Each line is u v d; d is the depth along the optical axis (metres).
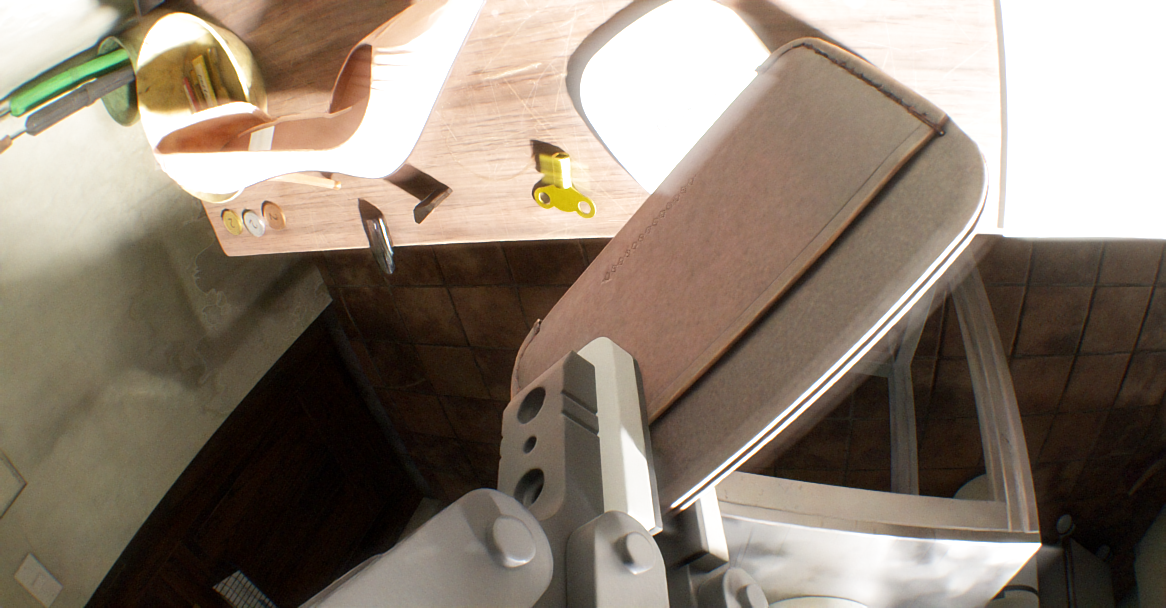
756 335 0.086
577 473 0.078
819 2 0.250
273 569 1.548
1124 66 0.190
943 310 1.160
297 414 1.731
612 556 0.064
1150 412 1.043
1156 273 0.877
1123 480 1.149
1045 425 1.205
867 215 0.077
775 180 0.094
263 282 1.521
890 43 0.248
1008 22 0.212
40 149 0.846
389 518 2.100
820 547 0.487
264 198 0.446
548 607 0.059
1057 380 1.127
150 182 1.154
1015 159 0.248
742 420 0.081
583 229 0.368
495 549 0.052
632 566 0.064
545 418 0.088
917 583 0.482
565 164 0.337
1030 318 1.080
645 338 0.105
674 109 0.301
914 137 0.073
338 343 1.898
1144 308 0.929
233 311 1.420
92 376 0.997
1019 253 1.016
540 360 0.132
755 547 0.513
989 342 0.651
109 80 0.860
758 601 0.076
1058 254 0.976
